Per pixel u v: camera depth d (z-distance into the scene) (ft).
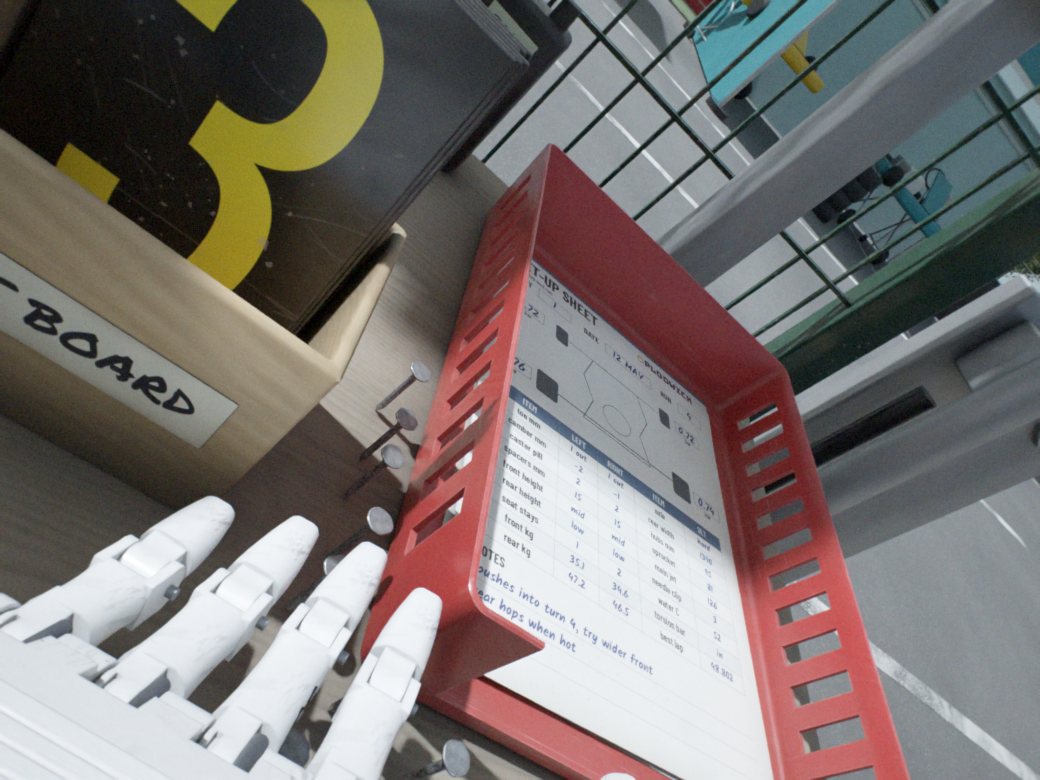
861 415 2.791
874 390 2.709
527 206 1.325
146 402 0.635
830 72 31.381
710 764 1.069
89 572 0.476
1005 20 1.673
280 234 0.714
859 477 2.082
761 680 1.314
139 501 0.715
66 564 0.639
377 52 0.626
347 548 0.801
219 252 0.724
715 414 1.871
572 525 1.155
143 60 0.629
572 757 0.905
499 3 1.358
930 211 27.898
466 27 0.616
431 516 0.844
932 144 32.791
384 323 1.141
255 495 0.810
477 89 0.643
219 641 0.484
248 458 0.669
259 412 0.629
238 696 0.441
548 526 1.110
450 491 0.830
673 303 1.720
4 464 0.648
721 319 1.736
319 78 0.637
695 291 1.695
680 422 1.665
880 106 1.822
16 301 0.578
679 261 2.161
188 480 0.699
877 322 2.478
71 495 0.674
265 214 0.704
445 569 0.722
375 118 0.656
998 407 1.874
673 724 1.060
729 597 1.380
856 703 1.176
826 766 1.150
